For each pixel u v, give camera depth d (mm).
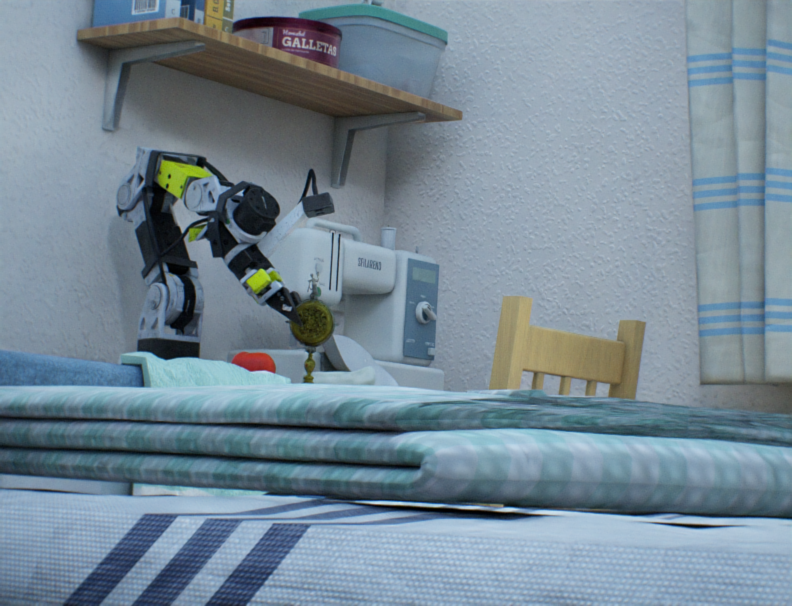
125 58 3291
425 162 3904
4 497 561
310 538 478
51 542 516
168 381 2408
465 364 3792
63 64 3230
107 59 3314
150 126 3399
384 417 564
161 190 3194
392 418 561
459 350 3803
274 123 3674
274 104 3676
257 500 574
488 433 567
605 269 3650
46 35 3199
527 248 3749
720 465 619
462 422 578
